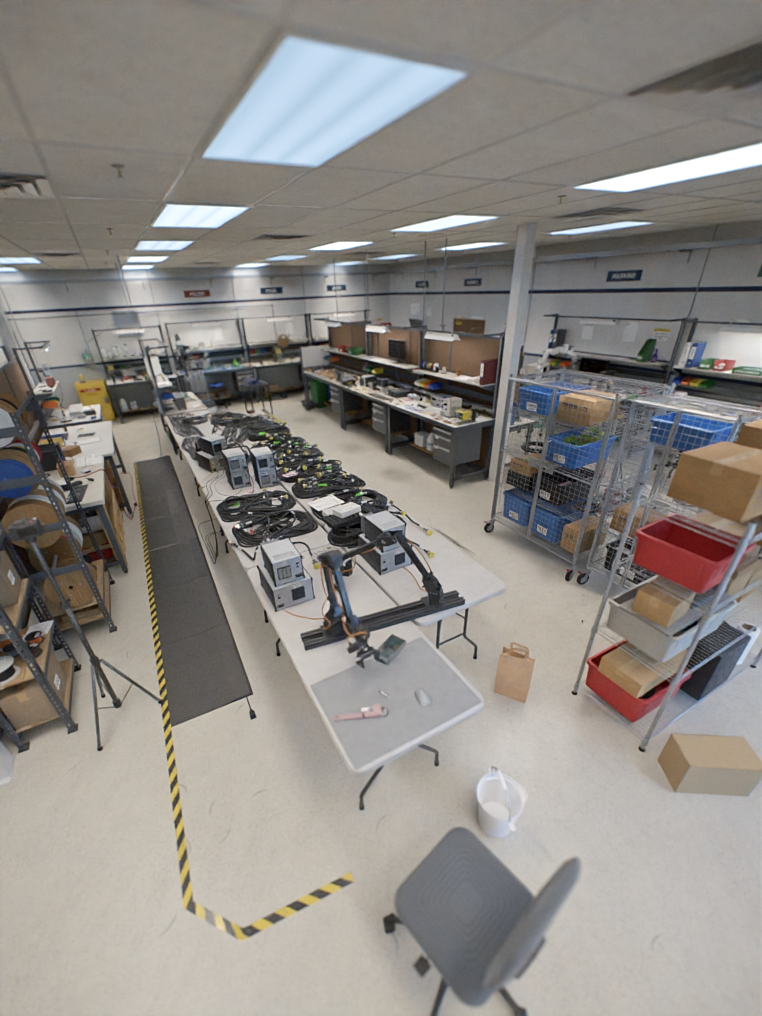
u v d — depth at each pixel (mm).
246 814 2412
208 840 2304
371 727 2018
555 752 2663
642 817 2326
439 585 2700
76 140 1687
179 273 9862
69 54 1092
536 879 2102
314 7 949
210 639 3621
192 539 5094
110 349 9870
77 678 3321
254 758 2700
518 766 2594
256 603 4040
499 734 2782
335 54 1125
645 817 2325
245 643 3586
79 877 2178
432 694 2168
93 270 9132
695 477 2146
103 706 3084
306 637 2513
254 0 918
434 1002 1687
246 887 2116
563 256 7295
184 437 6177
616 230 5803
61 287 9009
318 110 1474
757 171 2693
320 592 2930
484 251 8756
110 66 1157
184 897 2090
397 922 1909
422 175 2450
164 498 6189
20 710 2733
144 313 9878
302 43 1069
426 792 2481
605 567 3944
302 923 1989
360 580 3034
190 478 6840
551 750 2675
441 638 3554
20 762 2733
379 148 1938
